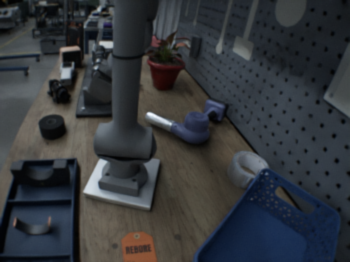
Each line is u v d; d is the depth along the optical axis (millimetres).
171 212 421
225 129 725
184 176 513
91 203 402
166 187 476
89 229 354
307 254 342
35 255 267
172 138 633
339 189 350
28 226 313
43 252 290
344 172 341
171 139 628
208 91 901
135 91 316
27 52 3661
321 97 392
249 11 592
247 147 658
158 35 1881
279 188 524
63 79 732
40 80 2691
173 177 505
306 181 435
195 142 581
